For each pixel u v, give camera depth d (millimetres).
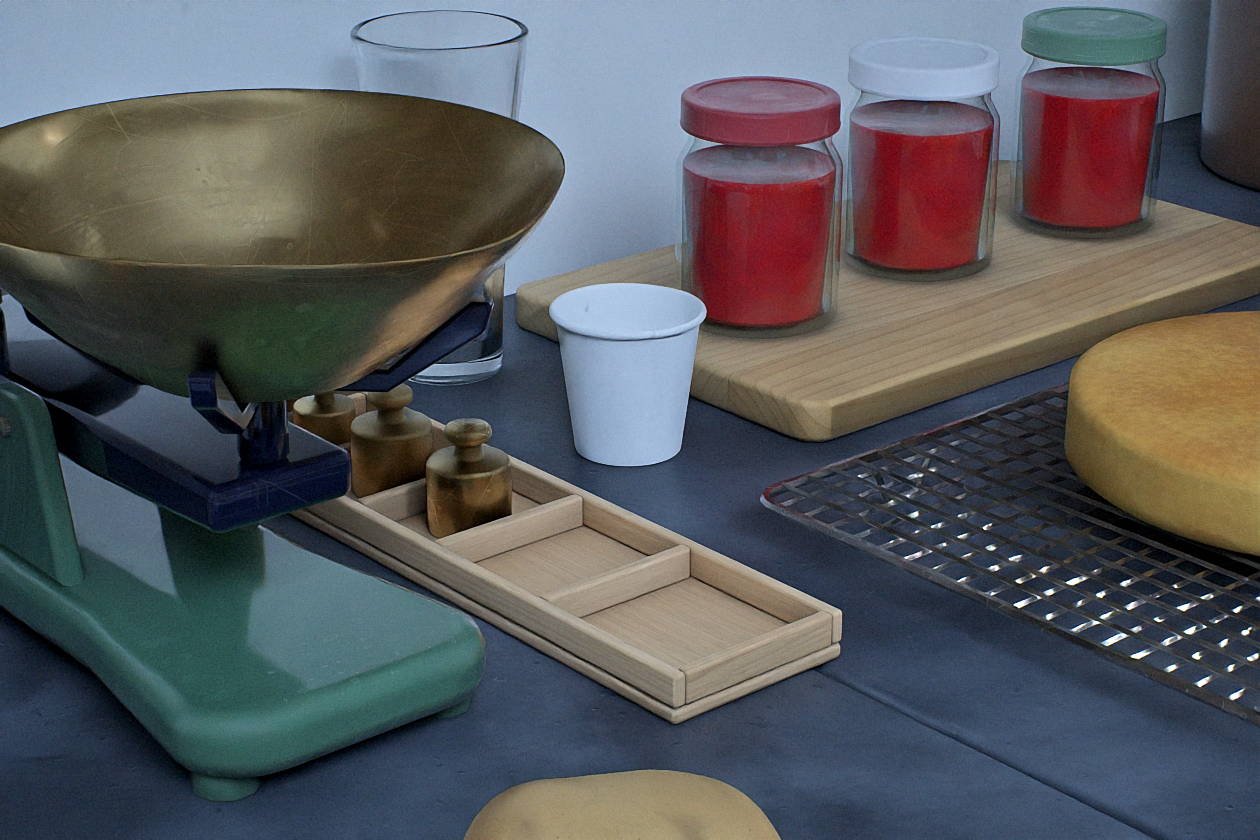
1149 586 905
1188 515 890
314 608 818
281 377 721
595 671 833
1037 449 980
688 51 1240
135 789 770
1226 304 1189
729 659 814
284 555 856
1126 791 769
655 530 906
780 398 1032
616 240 1244
